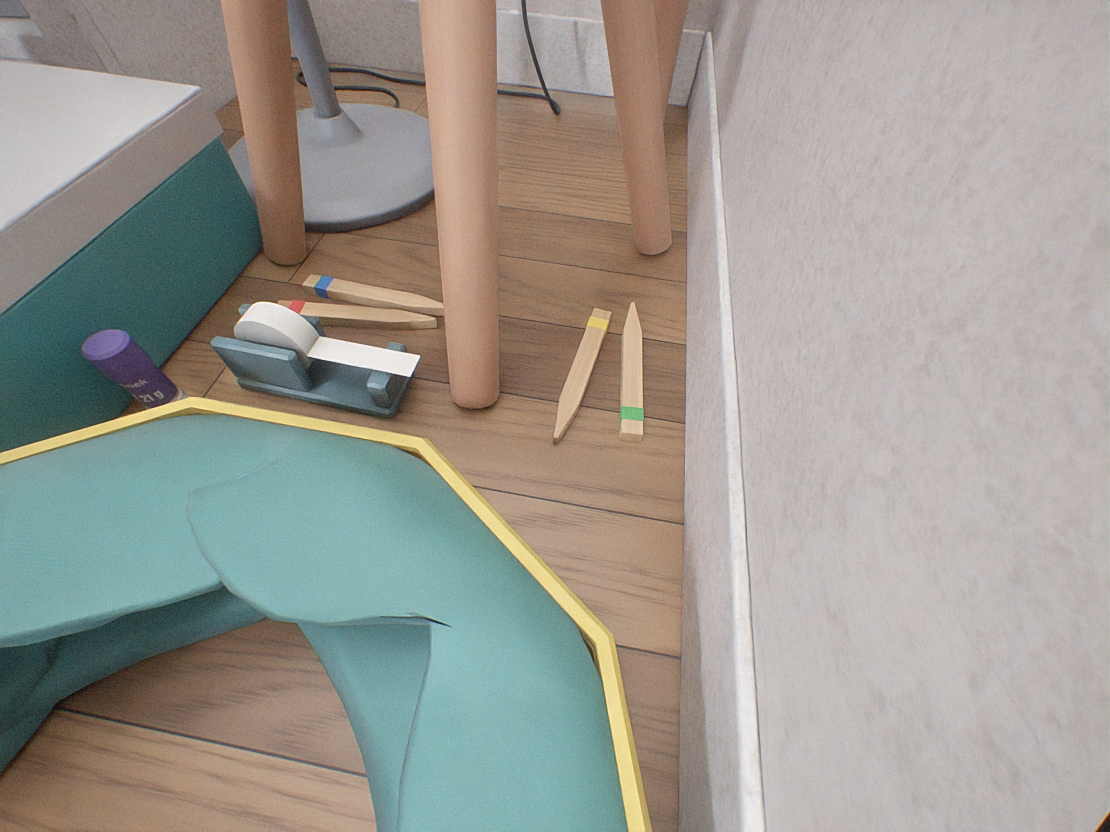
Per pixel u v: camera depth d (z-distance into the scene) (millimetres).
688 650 263
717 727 204
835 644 147
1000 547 98
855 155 187
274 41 310
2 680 242
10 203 279
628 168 417
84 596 201
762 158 310
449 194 267
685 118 668
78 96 355
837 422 167
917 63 156
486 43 230
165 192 359
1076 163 96
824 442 174
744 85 394
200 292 404
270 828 228
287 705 256
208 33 599
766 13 362
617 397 383
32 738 245
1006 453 100
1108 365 84
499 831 174
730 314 316
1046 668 86
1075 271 92
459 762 185
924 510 120
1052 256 98
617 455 353
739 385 282
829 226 199
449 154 254
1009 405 101
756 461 236
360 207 486
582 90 695
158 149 348
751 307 283
